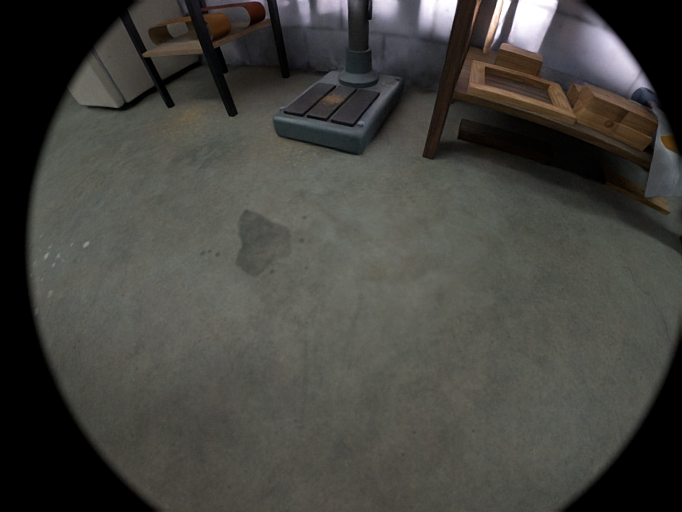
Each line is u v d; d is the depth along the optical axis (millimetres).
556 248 558
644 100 572
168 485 301
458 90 548
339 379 412
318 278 518
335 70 931
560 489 295
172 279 512
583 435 338
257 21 810
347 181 677
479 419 371
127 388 381
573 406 368
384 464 339
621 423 338
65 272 514
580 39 616
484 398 389
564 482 300
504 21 688
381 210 619
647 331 431
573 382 391
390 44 916
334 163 719
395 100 869
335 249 557
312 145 770
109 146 839
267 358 429
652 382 369
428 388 402
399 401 392
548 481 305
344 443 356
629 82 627
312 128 709
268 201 638
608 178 691
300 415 379
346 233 581
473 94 536
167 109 976
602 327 445
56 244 565
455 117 878
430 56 897
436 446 351
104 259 539
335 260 541
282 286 507
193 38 775
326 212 616
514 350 432
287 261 540
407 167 710
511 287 503
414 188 663
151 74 833
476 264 535
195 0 543
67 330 431
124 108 1041
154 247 559
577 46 637
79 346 415
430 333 455
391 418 377
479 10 693
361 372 418
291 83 1048
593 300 480
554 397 380
